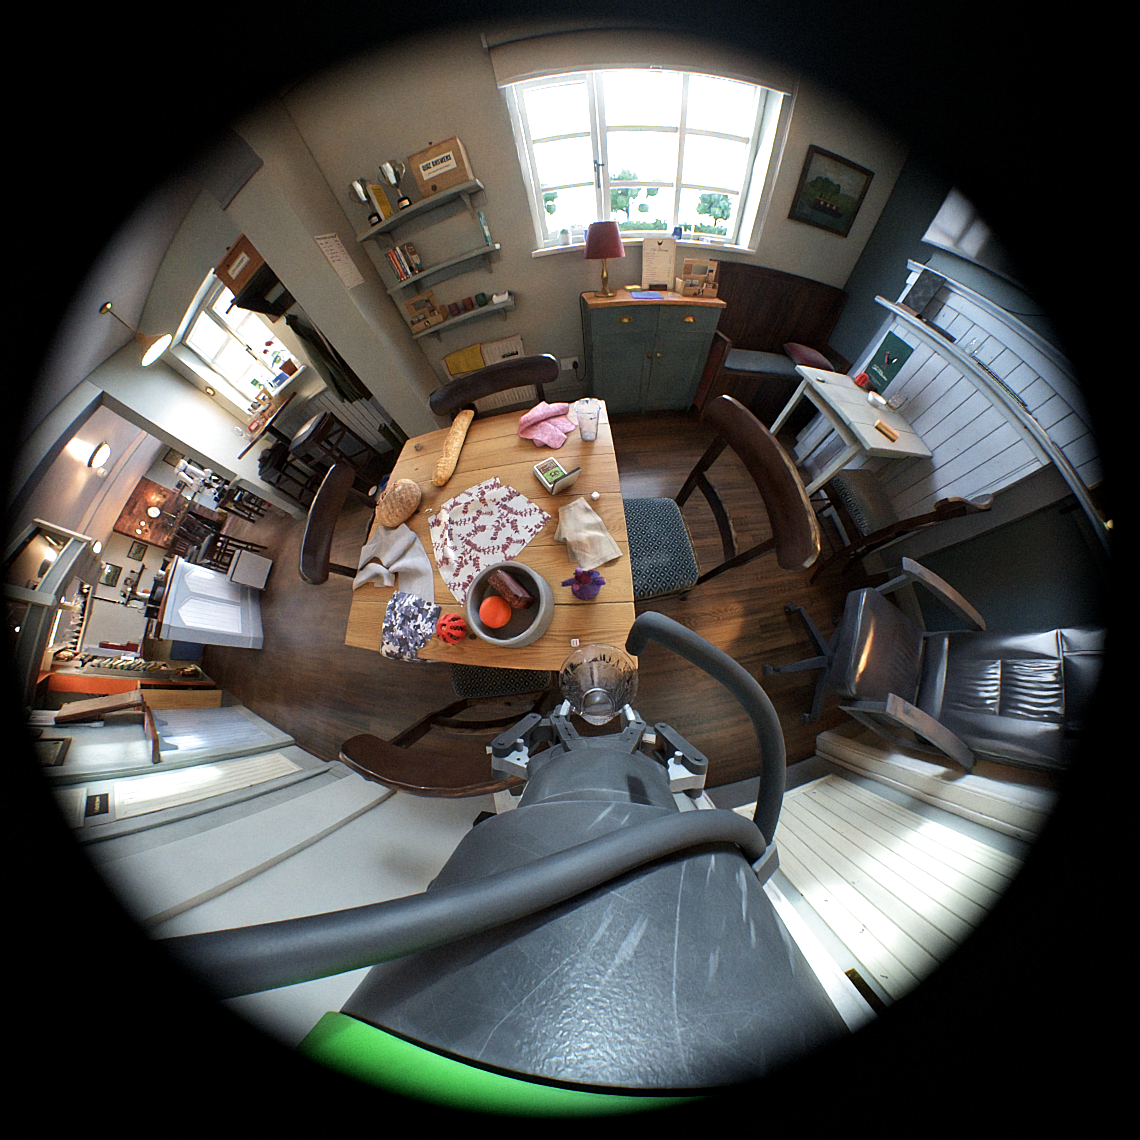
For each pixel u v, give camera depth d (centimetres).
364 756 33.1
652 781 6.8
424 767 33.8
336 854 32.9
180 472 134.8
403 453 80.3
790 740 78.1
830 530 109.3
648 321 97.5
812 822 37.4
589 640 46.0
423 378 133.0
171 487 212.2
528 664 46.3
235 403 100.6
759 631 101.7
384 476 196.9
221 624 124.6
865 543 65.2
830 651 76.5
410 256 63.1
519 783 26.8
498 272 87.8
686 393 144.2
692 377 130.8
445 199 42.6
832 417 63.9
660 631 5.2
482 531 59.2
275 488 161.3
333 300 59.0
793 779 62.5
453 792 27.2
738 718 89.5
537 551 54.7
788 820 43.5
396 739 41.9
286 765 87.4
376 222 42.7
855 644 50.9
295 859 24.6
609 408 161.1
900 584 44.5
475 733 51.7
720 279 80.7
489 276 89.3
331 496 67.4
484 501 61.6
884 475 65.4
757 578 111.0
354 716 120.2
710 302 79.9
